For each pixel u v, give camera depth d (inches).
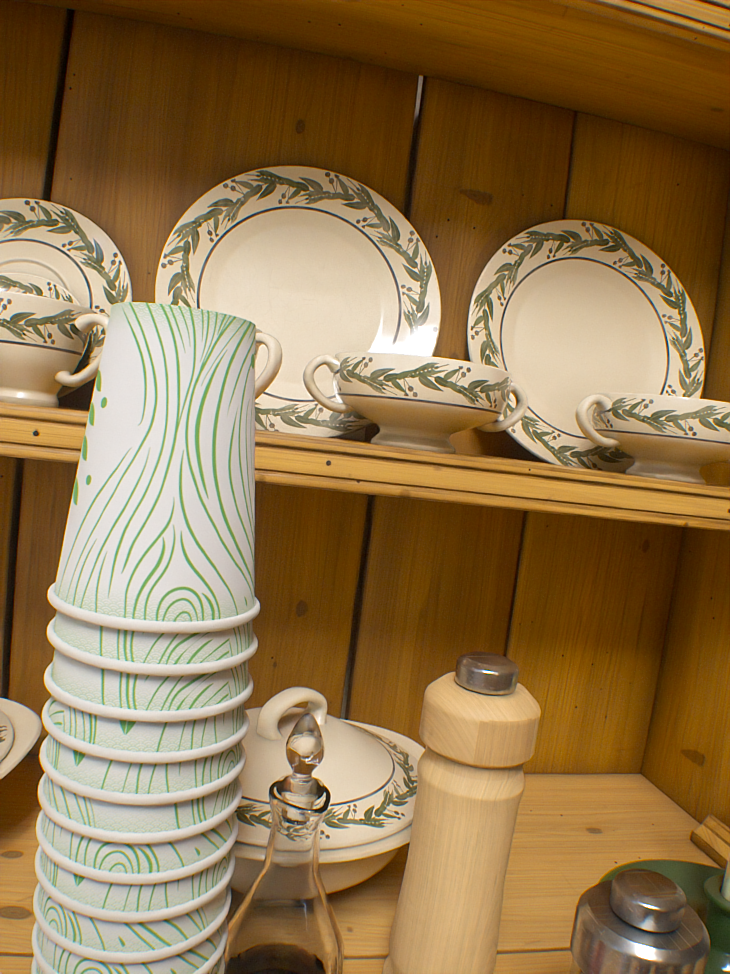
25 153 21.40
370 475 17.54
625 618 26.63
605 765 27.16
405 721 25.49
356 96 22.98
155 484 9.60
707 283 25.85
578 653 26.43
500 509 25.30
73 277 21.67
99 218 22.00
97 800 9.85
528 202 24.35
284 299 22.61
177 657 9.77
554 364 24.22
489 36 20.33
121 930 10.00
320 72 22.70
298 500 24.01
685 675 25.64
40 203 21.49
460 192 23.90
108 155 21.84
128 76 21.69
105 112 21.69
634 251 24.82
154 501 9.60
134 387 9.65
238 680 10.72
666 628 27.02
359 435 23.67
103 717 9.75
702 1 17.86
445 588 25.24
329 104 22.86
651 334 25.06
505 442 25.08
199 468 9.80
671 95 22.16
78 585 9.78
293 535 24.10
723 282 25.69
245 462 10.46
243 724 11.17
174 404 9.64
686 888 19.16
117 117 21.77
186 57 21.93
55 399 17.46
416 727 25.59
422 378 17.28
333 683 24.88
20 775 21.93
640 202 25.07
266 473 17.08
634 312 25.04
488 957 13.67
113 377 9.81
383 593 24.86
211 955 11.06
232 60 22.18
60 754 10.11
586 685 26.63
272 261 22.64
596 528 26.03
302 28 21.11
